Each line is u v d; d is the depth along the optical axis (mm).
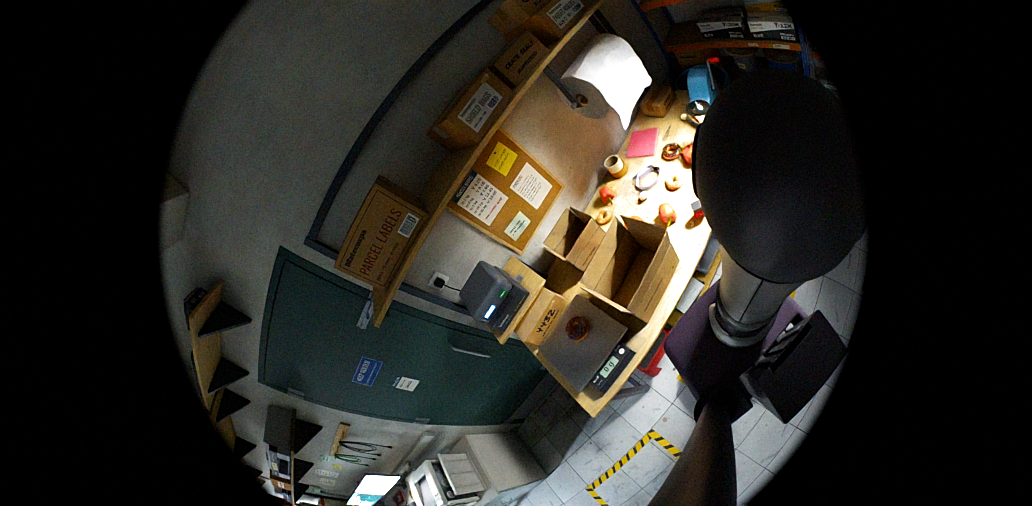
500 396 1526
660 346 1242
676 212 924
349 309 875
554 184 1192
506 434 1687
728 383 287
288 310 726
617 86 818
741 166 58
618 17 1072
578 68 820
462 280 1111
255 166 537
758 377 184
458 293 1120
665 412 1135
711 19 830
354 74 638
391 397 1094
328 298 816
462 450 1391
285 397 755
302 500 841
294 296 732
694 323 400
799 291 789
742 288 119
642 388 1200
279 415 689
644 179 1124
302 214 691
